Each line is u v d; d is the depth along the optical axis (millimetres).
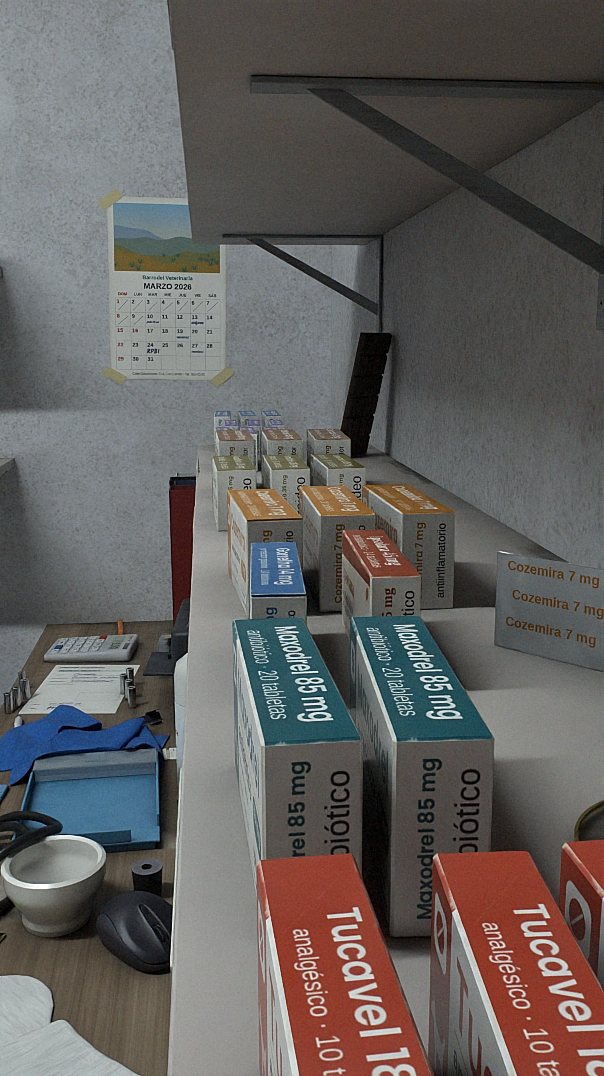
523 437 730
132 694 1413
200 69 501
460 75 514
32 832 913
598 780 320
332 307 1777
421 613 520
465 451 893
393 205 995
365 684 282
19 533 1815
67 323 1749
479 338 839
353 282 1525
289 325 1789
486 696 397
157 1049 731
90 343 1760
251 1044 200
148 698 1458
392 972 151
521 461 736
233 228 1185
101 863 882
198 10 413
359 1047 135
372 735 266
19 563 1826
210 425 1811
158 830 1037
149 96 1688
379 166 776
